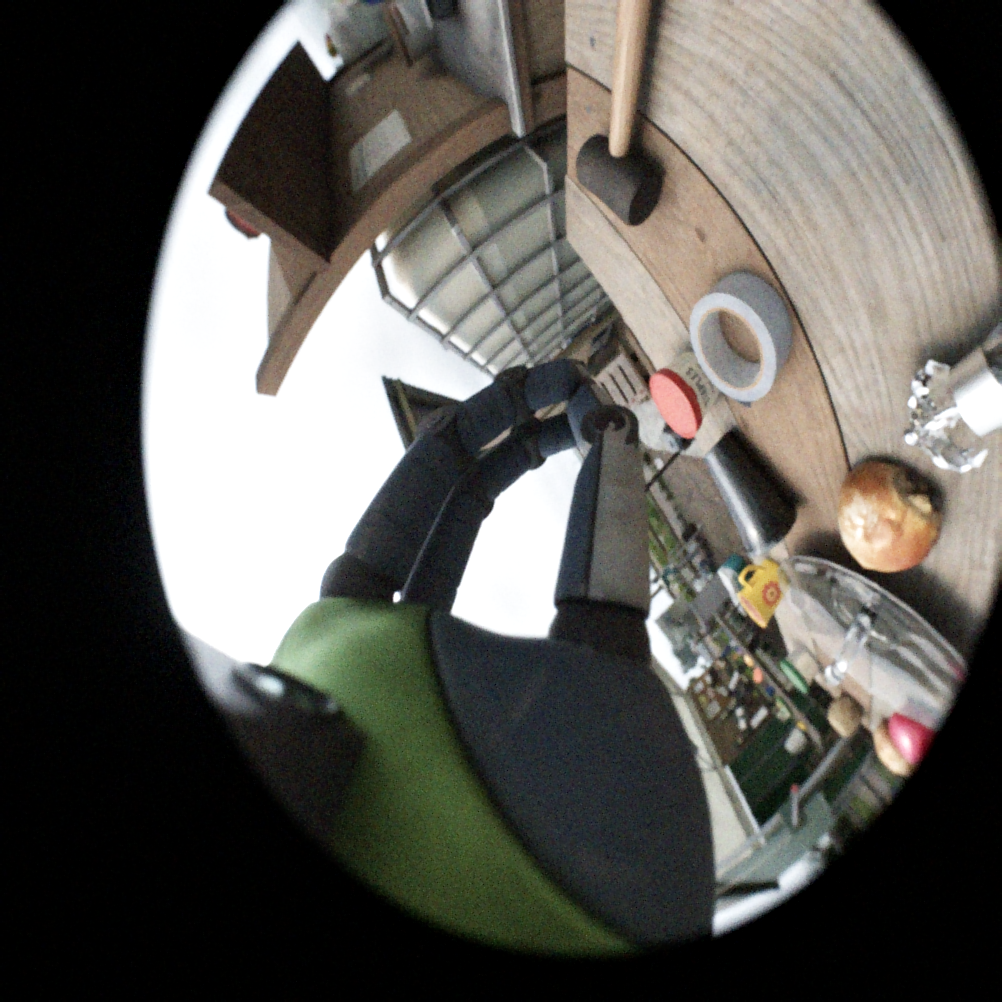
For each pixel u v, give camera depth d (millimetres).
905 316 54
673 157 156
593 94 165
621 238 309
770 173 97
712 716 2243
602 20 94
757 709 1836
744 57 58
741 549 2188
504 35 124
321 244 169
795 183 86
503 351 799
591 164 188
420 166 210
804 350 145
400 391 1348
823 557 200
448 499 69
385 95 247
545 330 946
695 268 223
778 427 217
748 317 153
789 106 59
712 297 179
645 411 3002
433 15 103
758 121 80
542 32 150
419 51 191
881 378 83
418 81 252
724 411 312
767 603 299
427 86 249
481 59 175
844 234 73
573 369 88
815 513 198
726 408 304
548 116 261
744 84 70
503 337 772
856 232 65
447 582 53
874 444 101
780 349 146
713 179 139
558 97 239
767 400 218
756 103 73
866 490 97
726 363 232
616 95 122
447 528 62
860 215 58
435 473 56
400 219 323
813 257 102
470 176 317
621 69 102
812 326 128
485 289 519
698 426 285
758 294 148
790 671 301
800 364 155
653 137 157
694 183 157
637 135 168
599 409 75
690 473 2639
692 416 276
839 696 185
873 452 103
